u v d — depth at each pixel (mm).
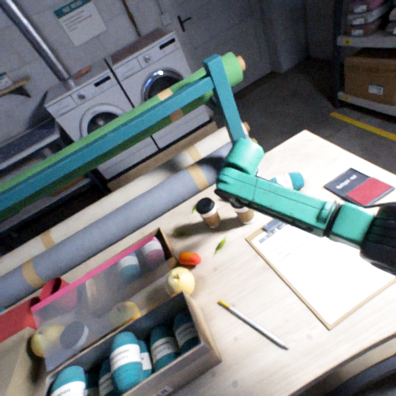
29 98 2647
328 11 2886
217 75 876
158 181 1360
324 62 3231
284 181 847
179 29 2774
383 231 359
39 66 2543
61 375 618
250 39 3301
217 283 764
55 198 2725
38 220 3298
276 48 3271
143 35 2621
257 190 479
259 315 663
